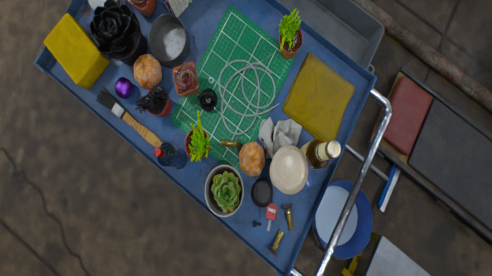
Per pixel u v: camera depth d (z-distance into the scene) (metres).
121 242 1.431
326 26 1.558
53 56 0.687
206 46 0.690
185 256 1.423
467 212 1.368
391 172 1.452
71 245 1.429
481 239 1.433
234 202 0.570
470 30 1.559
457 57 1.542
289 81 0.680
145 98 0.607
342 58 0.677
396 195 1.457
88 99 0.675
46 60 0.677
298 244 0.632
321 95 0.670
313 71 0.668
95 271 1.415
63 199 1.455
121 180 1.466
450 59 1.540
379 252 1.184
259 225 0.637
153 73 0.630
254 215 0.644
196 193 0.650
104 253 1.425
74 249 1.427
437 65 1.476
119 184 1.463
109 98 0.649
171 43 0.686
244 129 0.664
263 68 0.681
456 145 1.383
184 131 0.664
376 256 1.182
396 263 1.179
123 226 1.440
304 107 0.665
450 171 1.368
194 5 0.702
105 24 0.592
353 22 1.515
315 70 0.667
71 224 1.441
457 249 1.427
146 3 0.657
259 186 0.644
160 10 0.700
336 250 1.241
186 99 0.672
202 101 0.660
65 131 1.495
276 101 0.674
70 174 1.469
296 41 0.635
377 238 1.221
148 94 0.594
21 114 1.505
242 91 0.675
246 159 0.601
